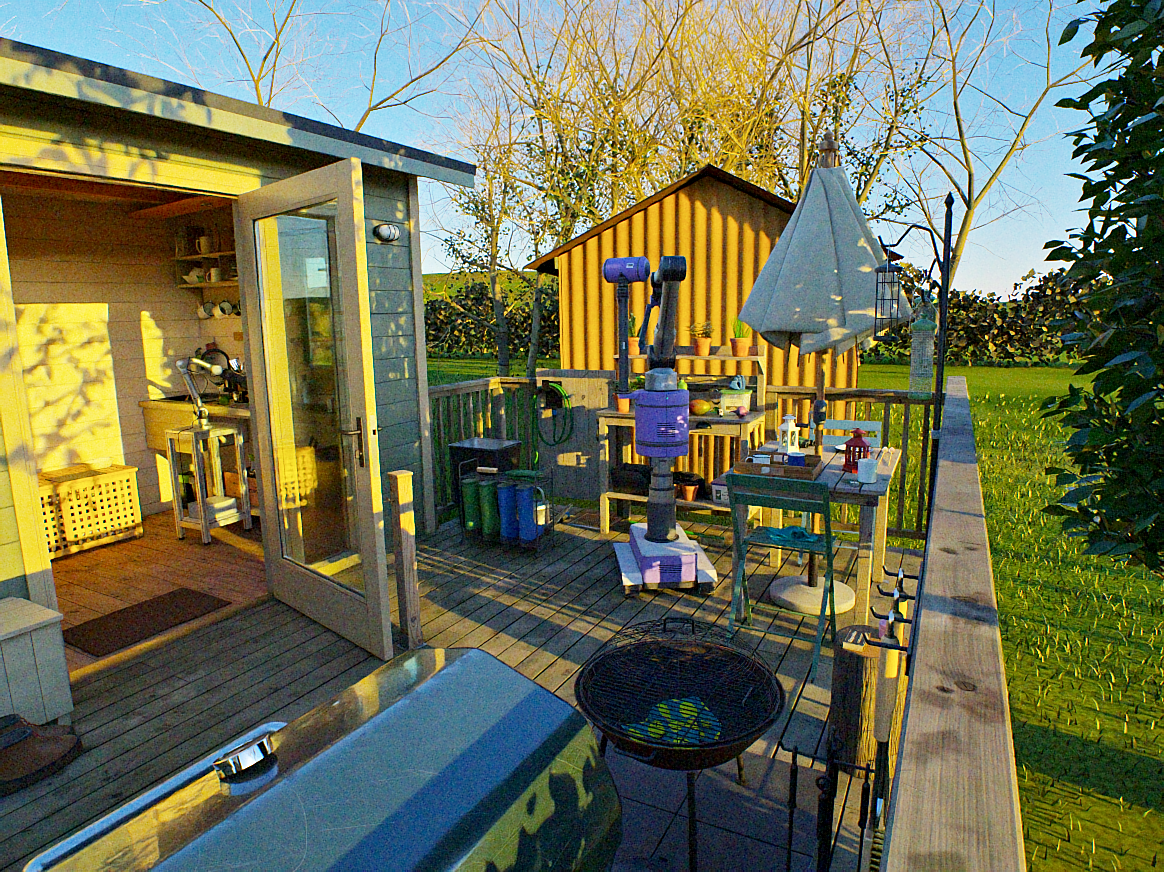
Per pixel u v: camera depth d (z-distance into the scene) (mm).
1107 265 2140
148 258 5284
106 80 2545
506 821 713
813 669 2838
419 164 4099
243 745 752
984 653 779
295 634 3330
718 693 1991
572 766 823
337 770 696
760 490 3268
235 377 4798
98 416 5037
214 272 5206
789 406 5922
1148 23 1869
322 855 607
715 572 3717
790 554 4363
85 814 2079
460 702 835
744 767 2286
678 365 6012
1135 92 2088
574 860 770
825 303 3248
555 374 5254
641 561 3688
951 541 1162
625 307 3678
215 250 5173
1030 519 4947
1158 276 1821
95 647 3173
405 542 3087
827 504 2746
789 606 3513
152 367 5373
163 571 4185
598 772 857
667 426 3692
